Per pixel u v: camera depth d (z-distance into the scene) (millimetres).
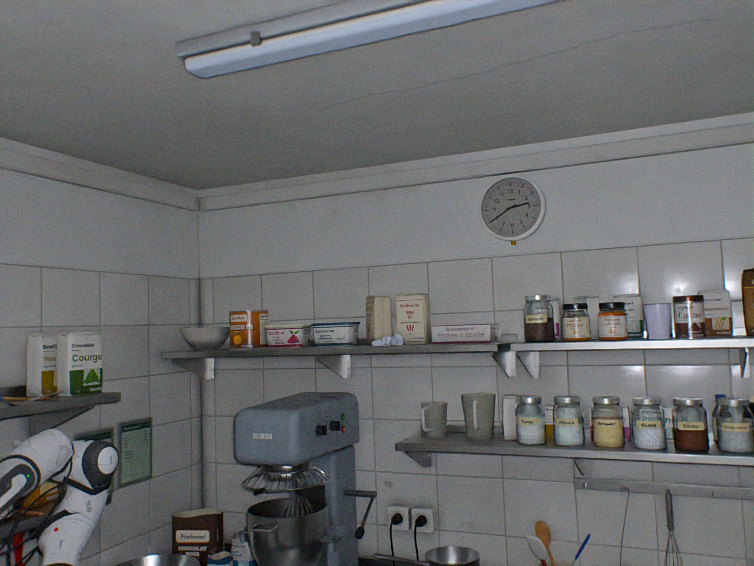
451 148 2519
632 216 2341
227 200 2969
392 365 2657
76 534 1744
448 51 1632
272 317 2885
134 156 2478
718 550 2185
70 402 2024
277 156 2546
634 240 2332
